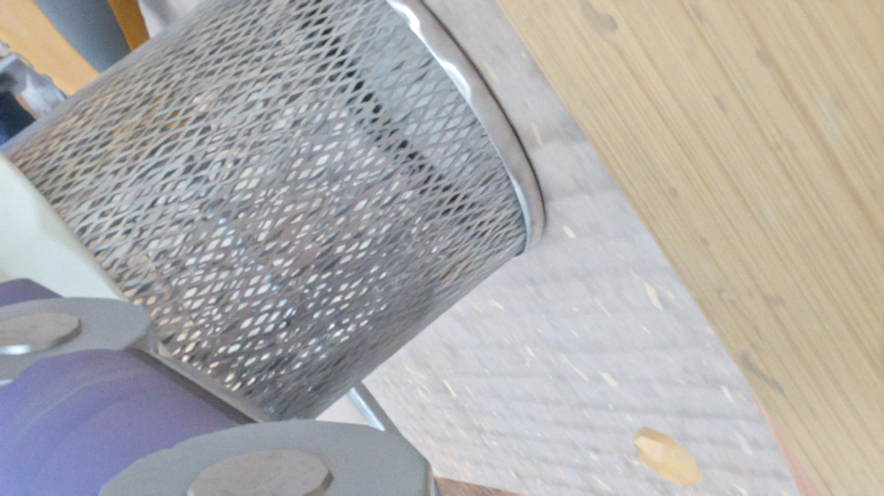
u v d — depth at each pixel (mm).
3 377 132
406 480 106
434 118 227
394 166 226
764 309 114
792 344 114
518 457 371
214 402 124
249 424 117
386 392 456
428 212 229
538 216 242
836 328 106
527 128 228
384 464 109
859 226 95
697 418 249
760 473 242
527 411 335
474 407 374
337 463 109
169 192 219
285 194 221
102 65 356
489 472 409
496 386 343
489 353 330
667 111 106
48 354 136
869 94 84
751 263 111
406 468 108
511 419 352
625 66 107
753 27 90
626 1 100
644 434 274
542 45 116
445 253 234
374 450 111
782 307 111
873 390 108
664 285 224
